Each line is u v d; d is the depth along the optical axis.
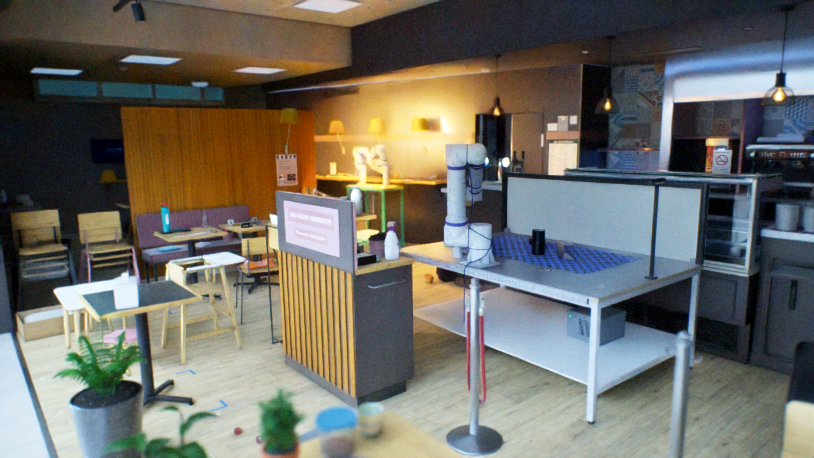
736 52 5.675
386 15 7.258
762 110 6.031
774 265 3.944
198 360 4.342
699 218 3.876
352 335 3.420
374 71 7.688
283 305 4.138
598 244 4.586
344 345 3.510
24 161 9.309
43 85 9.372
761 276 4.001
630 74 7.184
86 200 9.963
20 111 9.191
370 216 3.379
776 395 3.628
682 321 4.455
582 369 3.522
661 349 3.830
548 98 7.290
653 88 6.974
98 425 2.722
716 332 4.315
